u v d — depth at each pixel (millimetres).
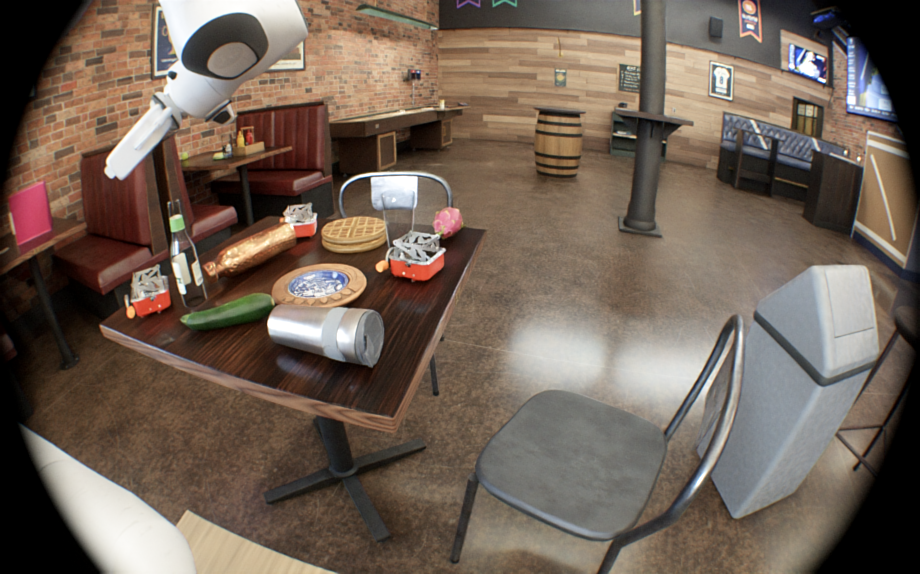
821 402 739
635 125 3258
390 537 1036
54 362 1537
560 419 933
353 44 5437
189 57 290
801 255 3147
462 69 8408
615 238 3349
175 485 1088
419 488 1236
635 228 3493
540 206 4141
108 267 1699
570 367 1825
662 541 972
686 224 3797
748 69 6285
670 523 444
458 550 939
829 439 849
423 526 1098
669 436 854
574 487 746
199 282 770
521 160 6564
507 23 7683
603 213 3993
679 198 4781
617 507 685
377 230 1073
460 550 946
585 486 747
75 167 2057
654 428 872
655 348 1928
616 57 7268
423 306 797
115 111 2308
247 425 1431
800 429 776
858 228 3704
